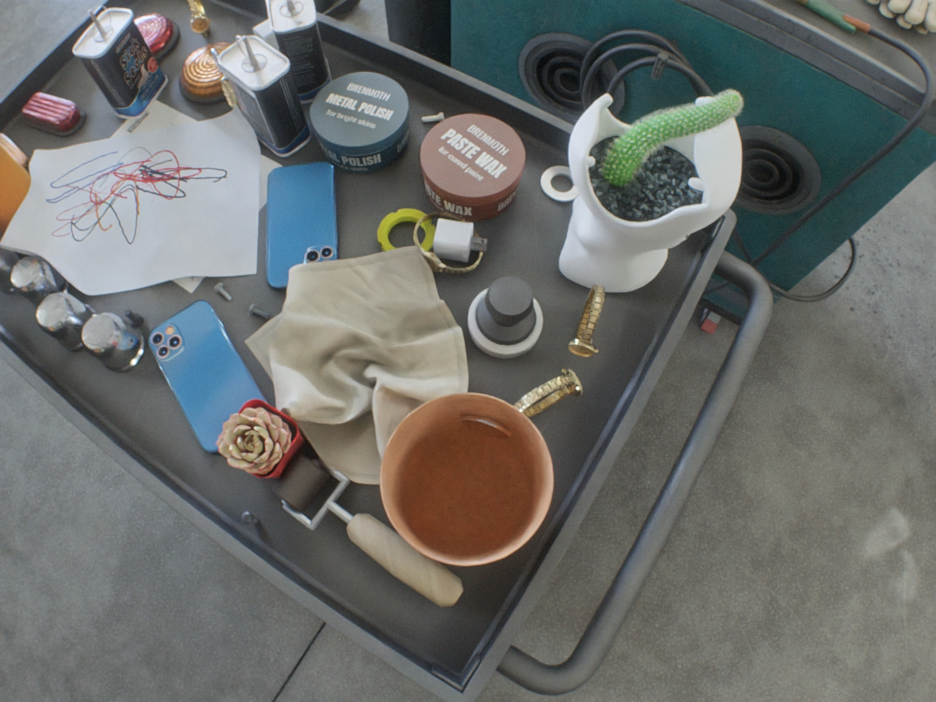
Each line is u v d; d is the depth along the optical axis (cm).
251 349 53.9
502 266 57.1
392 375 52.3
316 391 48.9
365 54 64.7
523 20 89.3
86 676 116.7
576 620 124.2
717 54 76.7
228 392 51.8
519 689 119.4
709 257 53.9
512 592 47.5
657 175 46.3
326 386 52.6
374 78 58.4
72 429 135.6
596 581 127.0
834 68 67.9
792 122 79.5
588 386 53.3
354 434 51.4
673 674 120.3
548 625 123.9
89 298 55.5
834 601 124.9
